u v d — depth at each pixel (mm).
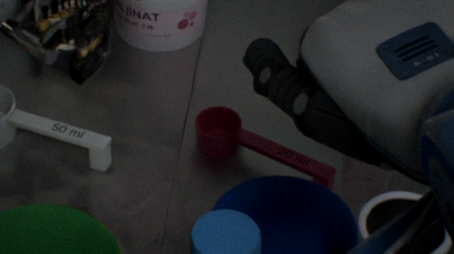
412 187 934
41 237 833
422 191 931
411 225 508
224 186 930
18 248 832
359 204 919
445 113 466
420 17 613
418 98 558
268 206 865
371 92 584
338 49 621
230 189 842
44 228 829
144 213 907
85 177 934
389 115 563
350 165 950
